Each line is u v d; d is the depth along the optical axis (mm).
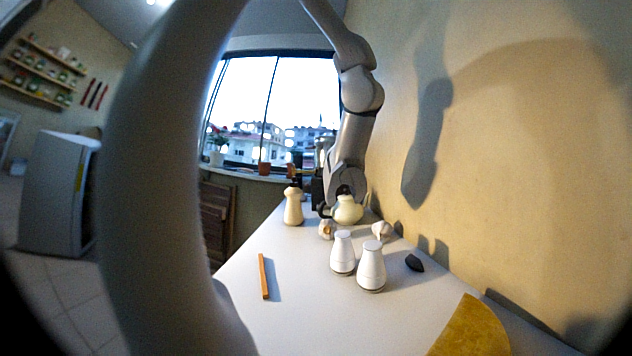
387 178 392
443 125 203
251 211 788
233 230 686
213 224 560
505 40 84
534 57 52
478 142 129
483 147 119
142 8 592
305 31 1565
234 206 777
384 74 462
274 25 1435
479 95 132
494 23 93
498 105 103
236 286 81
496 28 92
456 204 140
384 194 393
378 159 478
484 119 123
